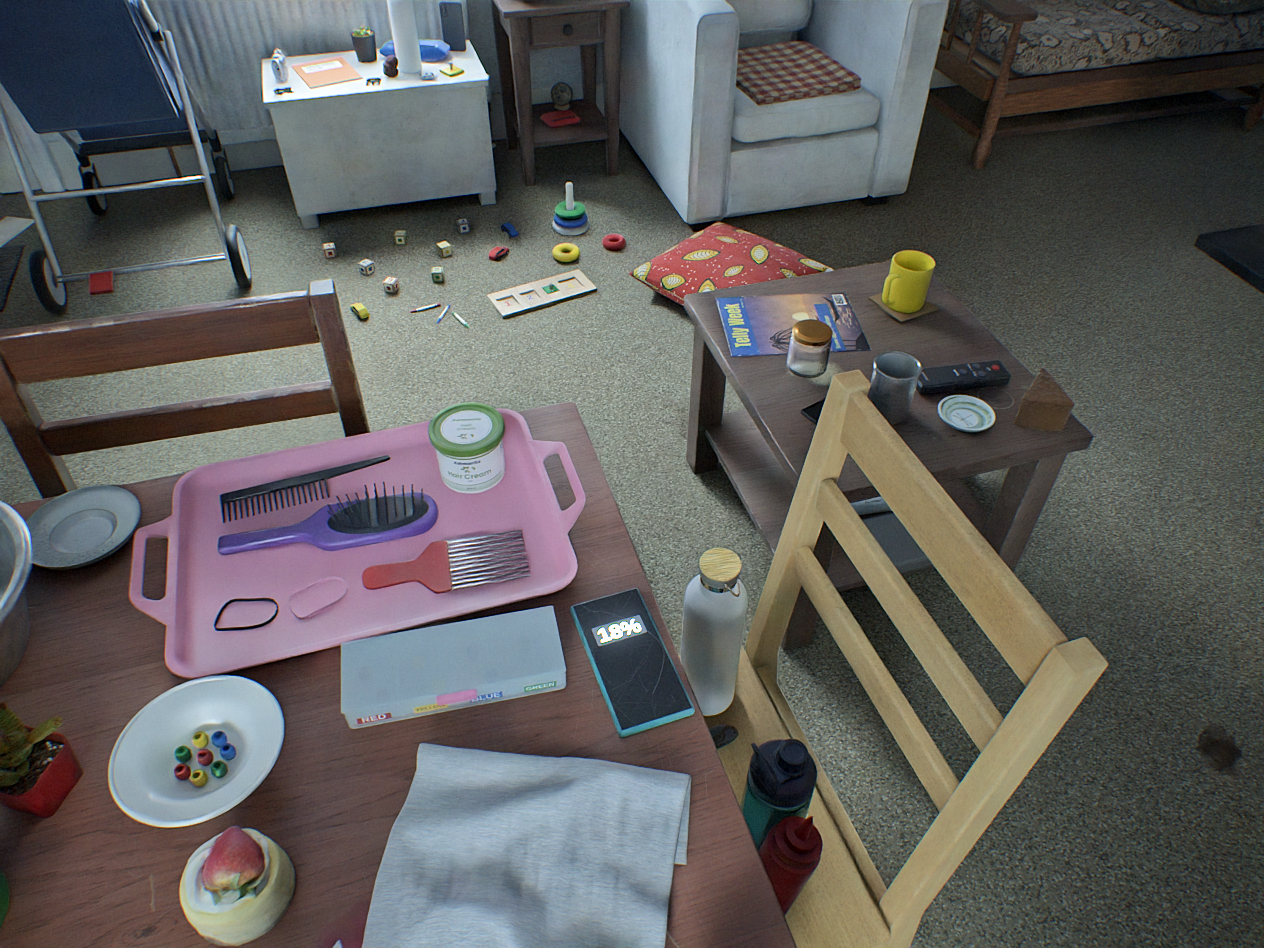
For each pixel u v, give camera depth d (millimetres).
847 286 1922
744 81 2800
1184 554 1992
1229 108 3750
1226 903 1458
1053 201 3154
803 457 1539
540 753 813
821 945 982
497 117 3406
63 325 1021
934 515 846
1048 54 3061
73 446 1107
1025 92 3168
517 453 1088
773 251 2663
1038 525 2049
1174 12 3287
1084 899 1460
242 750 801
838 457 1017
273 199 3108
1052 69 3106
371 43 2850
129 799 743
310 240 2914
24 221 2980
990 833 1537
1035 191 3206
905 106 2836
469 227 2984
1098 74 3216
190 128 2509
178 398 2340
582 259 2848
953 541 826
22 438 1075
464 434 1009
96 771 796
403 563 959
